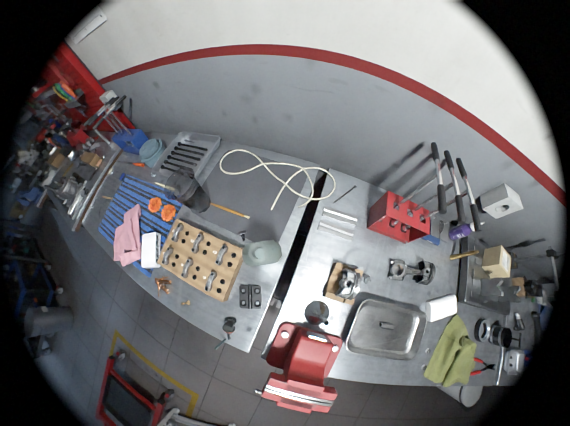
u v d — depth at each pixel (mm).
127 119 566
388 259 417
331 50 198
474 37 76
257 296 393
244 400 890
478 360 257
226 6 149
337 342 340
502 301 275
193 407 831
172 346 1035
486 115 144
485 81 108
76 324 985
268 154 537
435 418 658
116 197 506
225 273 380
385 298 382
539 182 142
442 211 186
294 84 294
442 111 195
